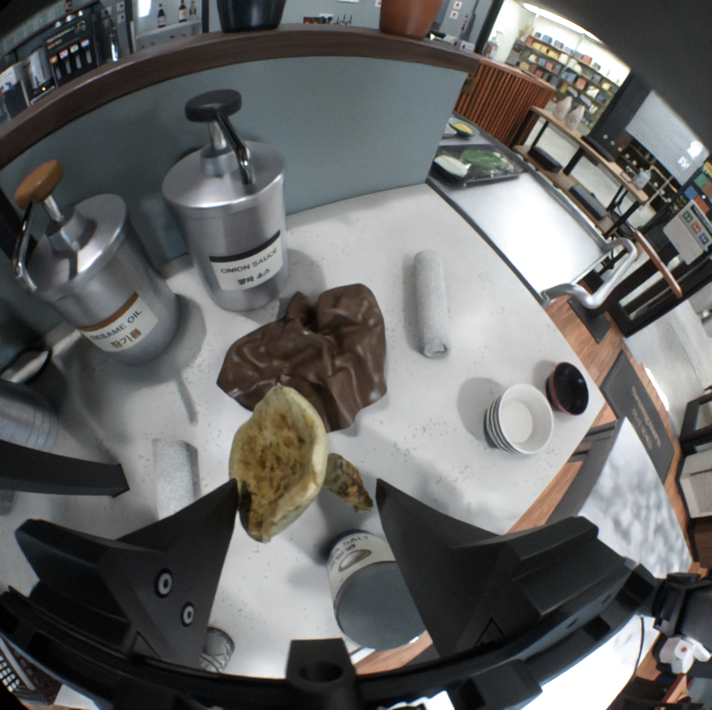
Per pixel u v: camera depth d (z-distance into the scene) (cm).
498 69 100.4
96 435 20.8
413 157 41.1
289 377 26.6
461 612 5.3
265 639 16.7
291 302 28.5
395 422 28.4
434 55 24.1
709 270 99.1
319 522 23.0
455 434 29.0
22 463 8.1
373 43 20.2
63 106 8.6
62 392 21.2
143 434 22.5
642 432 144.3
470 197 57.9
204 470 22.7
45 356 21.9
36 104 7.5
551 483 119.4
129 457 21.1
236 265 23.2
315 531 22.5
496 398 28.1
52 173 8.6
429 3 17.5
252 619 17.4
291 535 22.0
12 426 12.7
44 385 20.6
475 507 25.9
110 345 19.9
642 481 28.5
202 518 6.7
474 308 36.9
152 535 5.1
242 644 15.8
